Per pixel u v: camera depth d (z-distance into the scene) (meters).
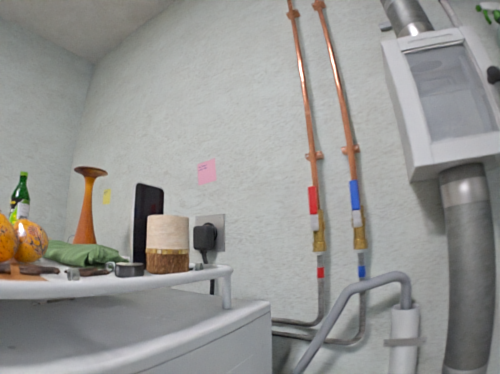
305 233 0.626
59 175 1.414
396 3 0.493
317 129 0.667
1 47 1.046
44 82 1.347
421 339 0.372
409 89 0.412
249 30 0.884
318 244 0.553
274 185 0.700
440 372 0.370
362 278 0.494
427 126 0.389
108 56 1.588
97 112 1.435
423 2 0.553
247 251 0.700
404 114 0.411
